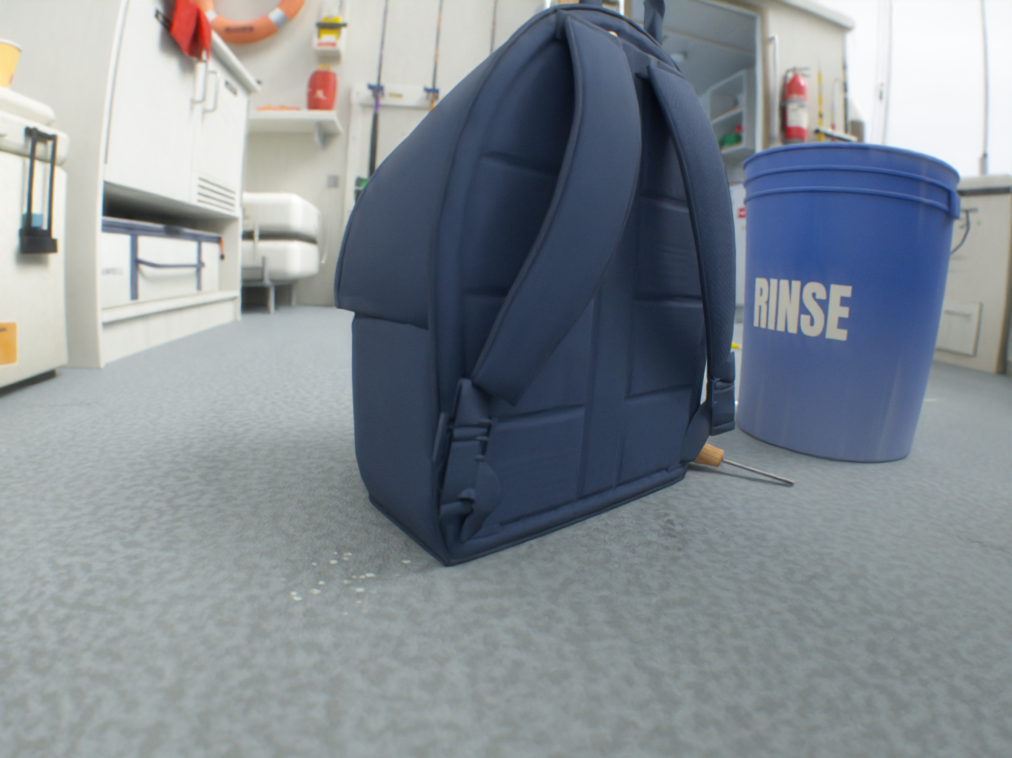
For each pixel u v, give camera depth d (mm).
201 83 1138
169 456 466
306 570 310
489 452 312
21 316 600
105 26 699
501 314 286
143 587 261
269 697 201
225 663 216
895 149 475
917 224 492
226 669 213
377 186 350
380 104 2300
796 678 225
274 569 306
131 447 475
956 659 216
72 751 139
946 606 268
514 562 343
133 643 214
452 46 2322
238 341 1214
